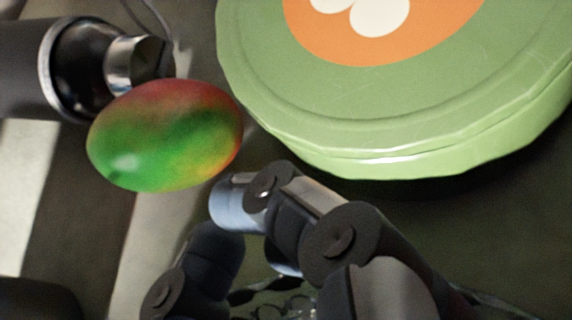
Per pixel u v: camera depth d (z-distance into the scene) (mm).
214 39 347
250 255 278
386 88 195
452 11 194
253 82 222
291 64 217
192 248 120
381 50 201
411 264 71
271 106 214
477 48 185
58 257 337
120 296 305
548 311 212
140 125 238
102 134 240
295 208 84
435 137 180
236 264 122
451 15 194
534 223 225
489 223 233
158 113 243
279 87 216
